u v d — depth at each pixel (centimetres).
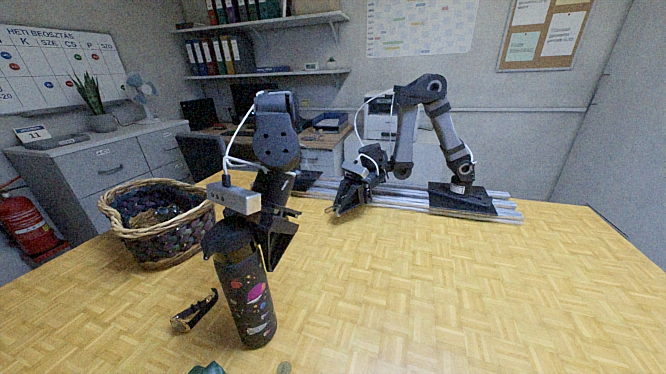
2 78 138.8
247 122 277.5
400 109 65.7
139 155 172.2
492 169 221.9
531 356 38.7
